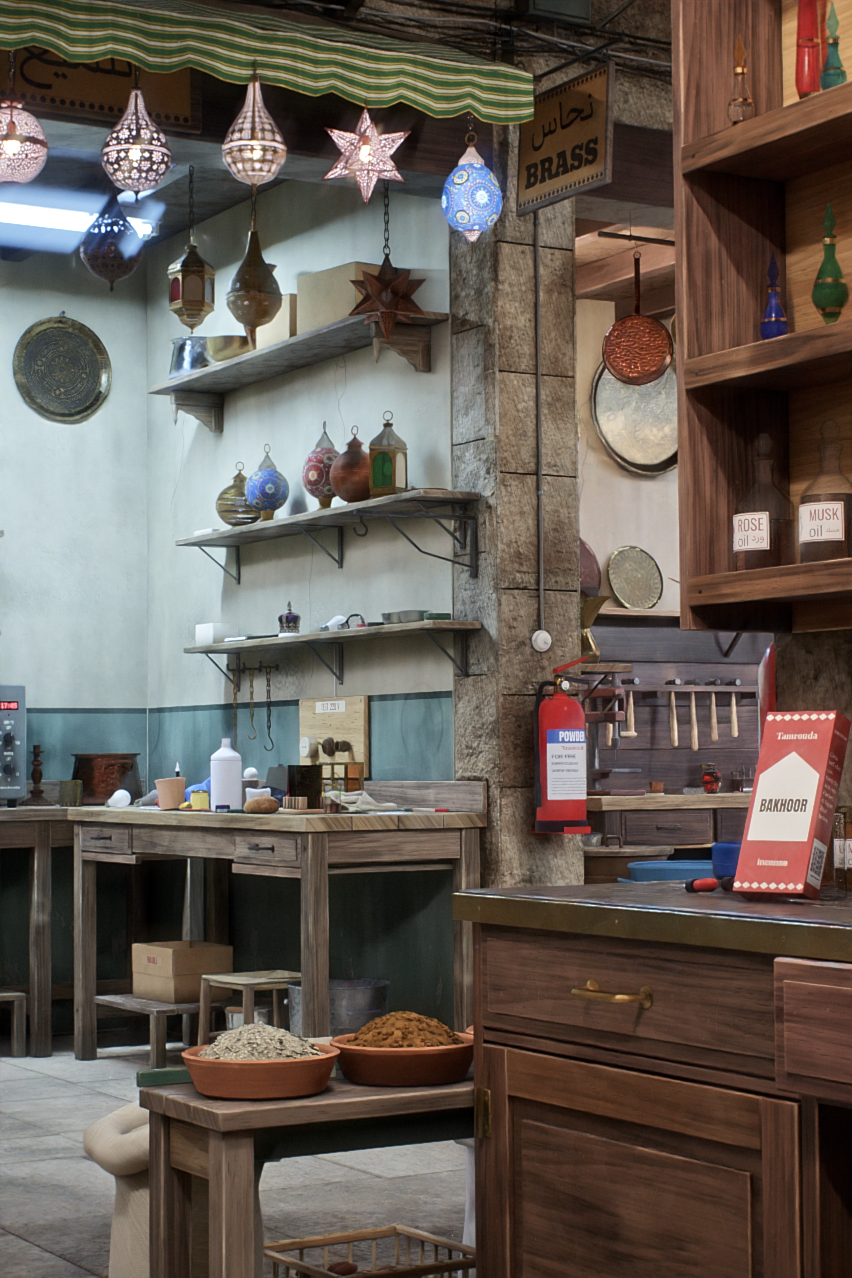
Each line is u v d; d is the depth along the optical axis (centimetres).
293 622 758.1
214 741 829.4
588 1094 256.1
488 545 672.2
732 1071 235.7
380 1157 588.1
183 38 565.8
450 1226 500.7
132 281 885.7
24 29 544.0
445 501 679.7
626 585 993.2
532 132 663.1
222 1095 269.8
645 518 1005.3
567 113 647.8
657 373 710.3
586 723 972.4
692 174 298.3
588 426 992.0
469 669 679.9
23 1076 745.8
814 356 273.9
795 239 304.1
